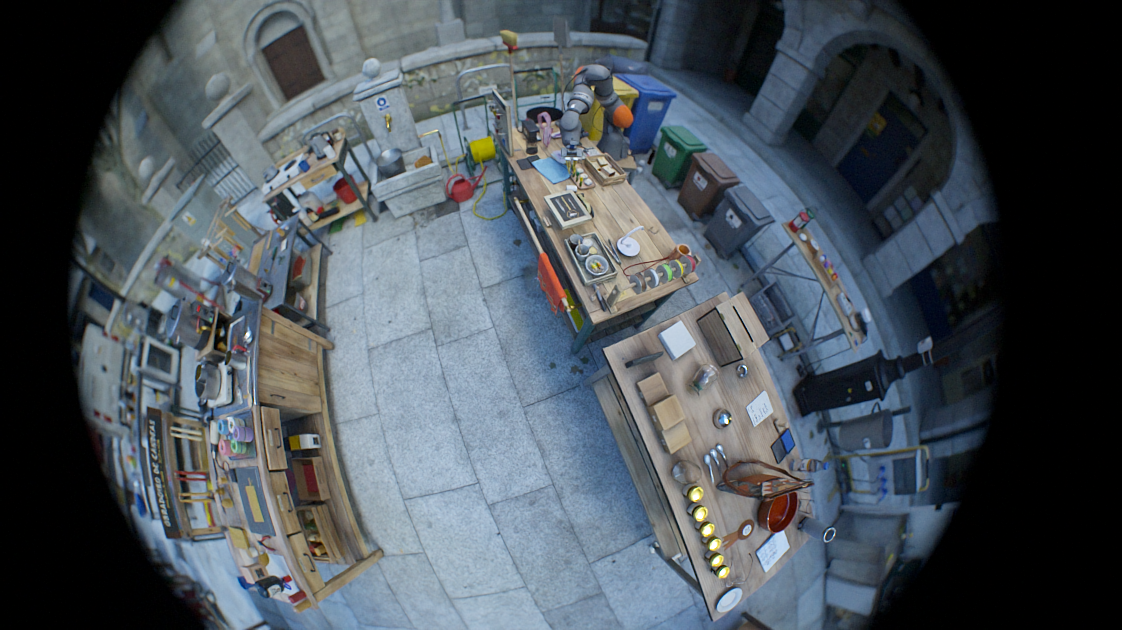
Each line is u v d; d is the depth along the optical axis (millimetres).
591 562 1201
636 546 1235
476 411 1667
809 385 1484
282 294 1350
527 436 1601
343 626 673
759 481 600
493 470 1498
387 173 1984
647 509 1165
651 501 1186
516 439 1592
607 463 1516
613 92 1333
